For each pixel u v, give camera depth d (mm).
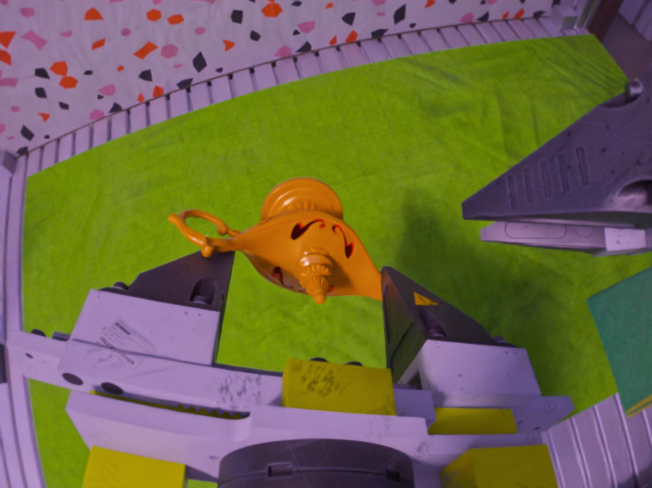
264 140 585
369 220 533
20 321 520
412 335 154
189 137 597
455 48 631
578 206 98
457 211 531
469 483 102
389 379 110
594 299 470
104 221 559
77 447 452
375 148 569
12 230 570
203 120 606
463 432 124
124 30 489
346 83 613
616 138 87
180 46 552
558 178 103
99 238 550
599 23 1038
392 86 606
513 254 506
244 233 179
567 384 446
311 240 187
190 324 120
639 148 82
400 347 163
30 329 510
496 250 510
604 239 168
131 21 480
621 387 429
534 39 637
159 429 95
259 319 499
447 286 498
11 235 566
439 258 511
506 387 131
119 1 444
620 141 86
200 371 109
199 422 99
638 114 81
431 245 517
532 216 113
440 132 573
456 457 111
